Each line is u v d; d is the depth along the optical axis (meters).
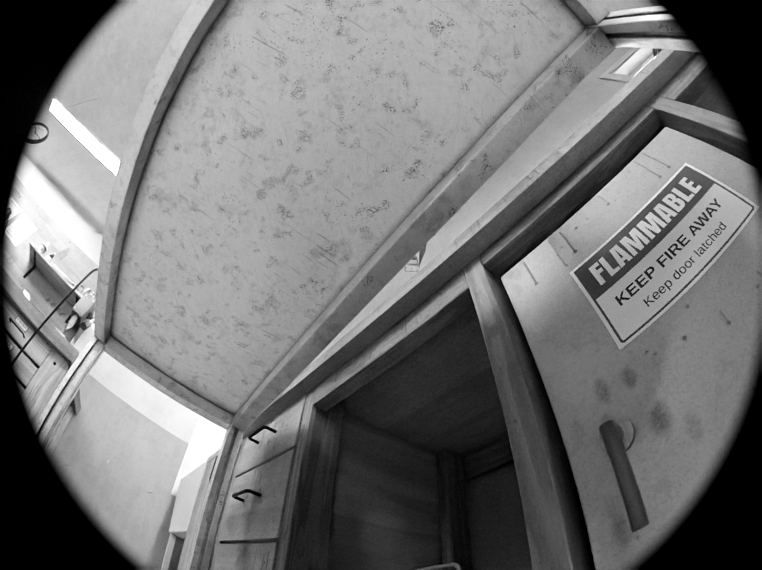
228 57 0.362
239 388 0.726
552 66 0.349
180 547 1.084
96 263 1.746
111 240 0.473
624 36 0.264
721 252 0.225
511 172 1.968
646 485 0.180
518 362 0.379
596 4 0.270
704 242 0.250
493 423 0.885
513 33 0.342
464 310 0.584
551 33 0.334
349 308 0.538
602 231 0.403
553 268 0.448
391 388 0.794
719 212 0.242
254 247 0.524
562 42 0.339
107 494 0.987
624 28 0.244
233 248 0.526
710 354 0.195
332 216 0.495
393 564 0.583
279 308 0.590
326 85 0.393
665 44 0.202
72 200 1.765
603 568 0.154
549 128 1.895
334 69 0.381
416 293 0.643
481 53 0.363
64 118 1.483
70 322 0.976
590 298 0.363
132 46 1.693
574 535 0.202
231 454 0.702
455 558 0.656
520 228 0.537
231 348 0.652
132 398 1.478
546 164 0.515
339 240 0.516
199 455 1.584
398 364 0.747
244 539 0.555
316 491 0.584
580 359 0.328
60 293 1.377
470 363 0.745
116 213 0.445
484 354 0.729
